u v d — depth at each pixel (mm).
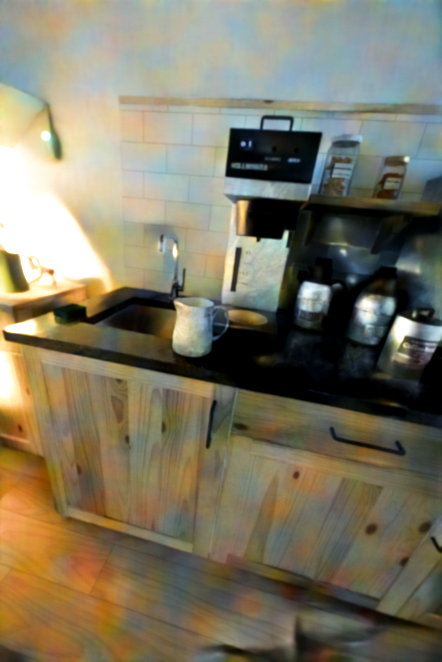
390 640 844
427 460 601
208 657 772
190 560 992
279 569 874
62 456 891
